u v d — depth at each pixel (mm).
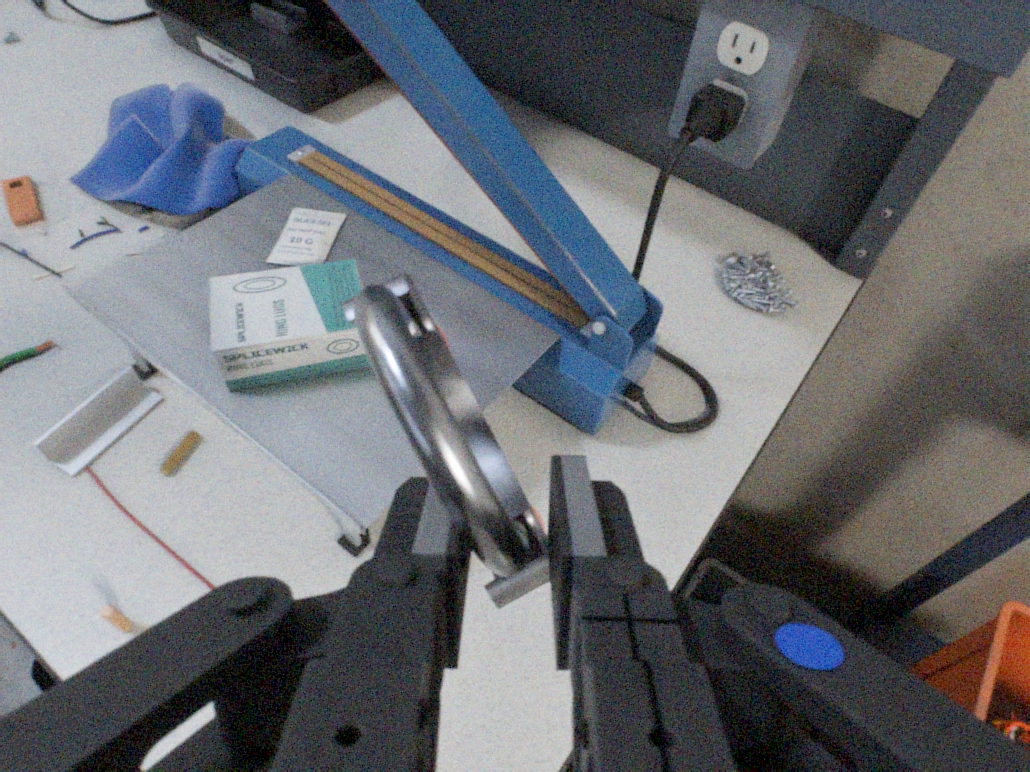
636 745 59
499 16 785
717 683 84
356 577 89
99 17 882
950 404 808
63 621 411
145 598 424
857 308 806
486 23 802
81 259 603
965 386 782
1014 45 330
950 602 1013
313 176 591
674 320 627
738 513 1198
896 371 826
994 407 776
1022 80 573
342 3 432
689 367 583
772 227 733
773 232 727
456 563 97
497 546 104
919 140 576
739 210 746
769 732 84
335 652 76
